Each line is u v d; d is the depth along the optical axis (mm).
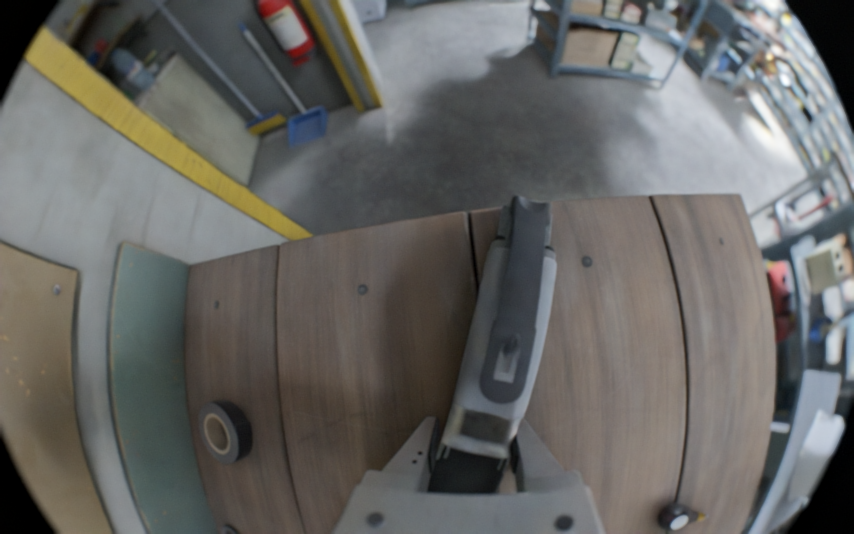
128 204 161
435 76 1423
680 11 1034
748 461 76
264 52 961
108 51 364
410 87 1428
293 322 191
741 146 920
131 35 417
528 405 149
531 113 1236
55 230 77
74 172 90
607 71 1138
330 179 1337
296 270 202
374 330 179
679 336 136
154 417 146
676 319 140
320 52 1059
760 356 105
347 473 155
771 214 735
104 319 128
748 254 130
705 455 101
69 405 63
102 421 95
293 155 1449
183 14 538
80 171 97
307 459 162
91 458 66
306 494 154
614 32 928
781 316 454
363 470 154
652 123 1099
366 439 160
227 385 189
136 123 152
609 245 164
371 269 190
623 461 123
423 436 126
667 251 155
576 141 1150
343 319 185
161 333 182
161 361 174
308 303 193
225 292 212
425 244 188
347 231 202
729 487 76
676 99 1107
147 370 155
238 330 199
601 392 141
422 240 189
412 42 1584
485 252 179
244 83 1110
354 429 163
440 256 184
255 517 152
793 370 411
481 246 181
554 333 158
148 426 135
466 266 179
